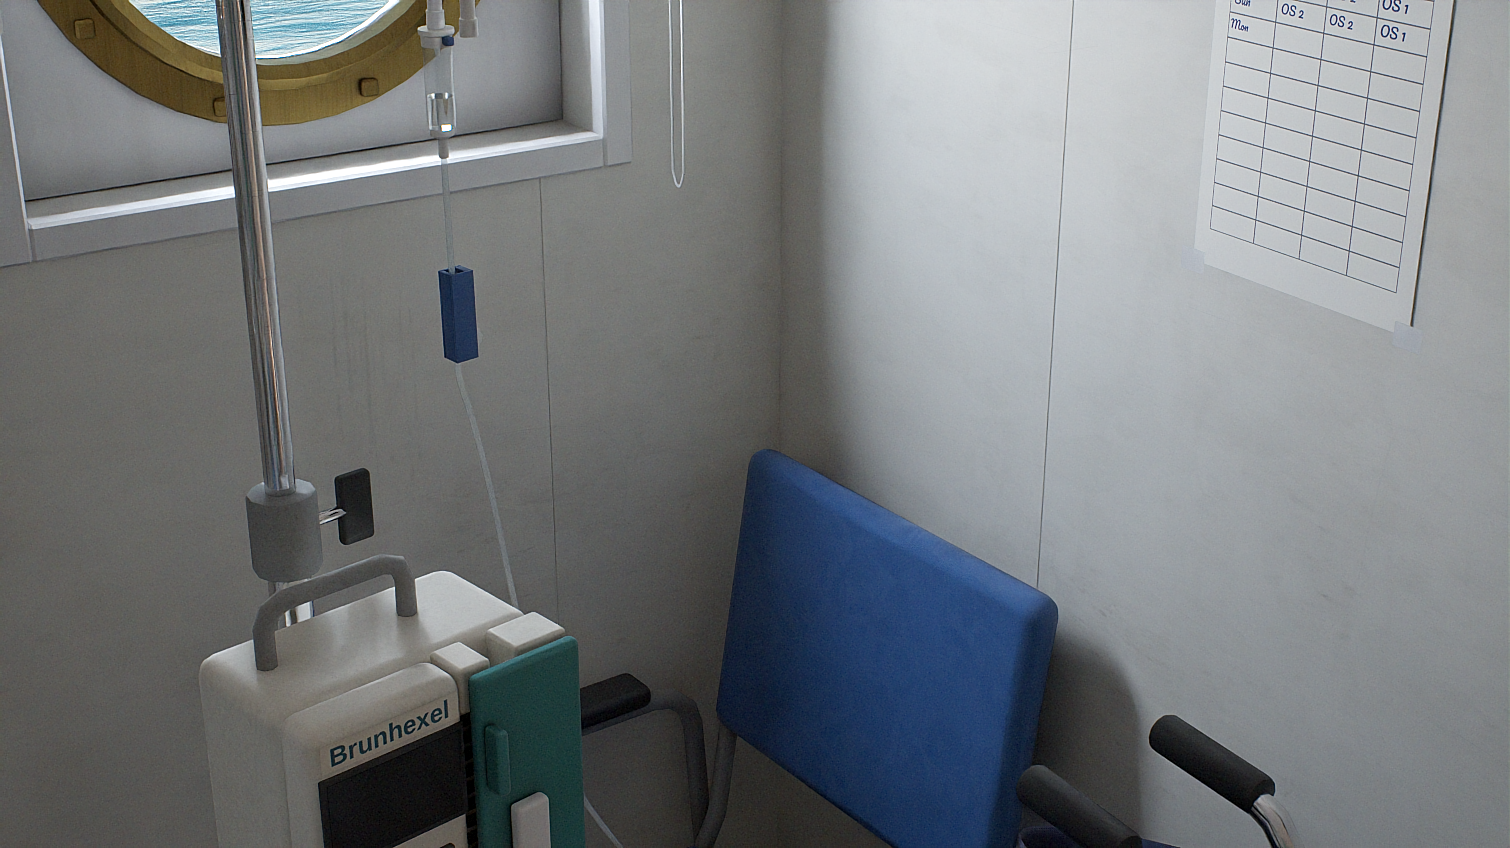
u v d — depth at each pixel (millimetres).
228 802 1123
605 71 1898
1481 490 1400
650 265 2003
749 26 1976
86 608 1793
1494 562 1404
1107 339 1692
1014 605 1770
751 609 2075
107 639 1814
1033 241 1745
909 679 1887
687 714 2150
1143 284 1641
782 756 2053
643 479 2085
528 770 1134
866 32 1882
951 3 1769
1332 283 1471
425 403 1914
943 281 1865
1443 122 1361
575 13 1929
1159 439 1665
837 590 1961
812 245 2034
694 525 2142
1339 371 1486
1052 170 1705
